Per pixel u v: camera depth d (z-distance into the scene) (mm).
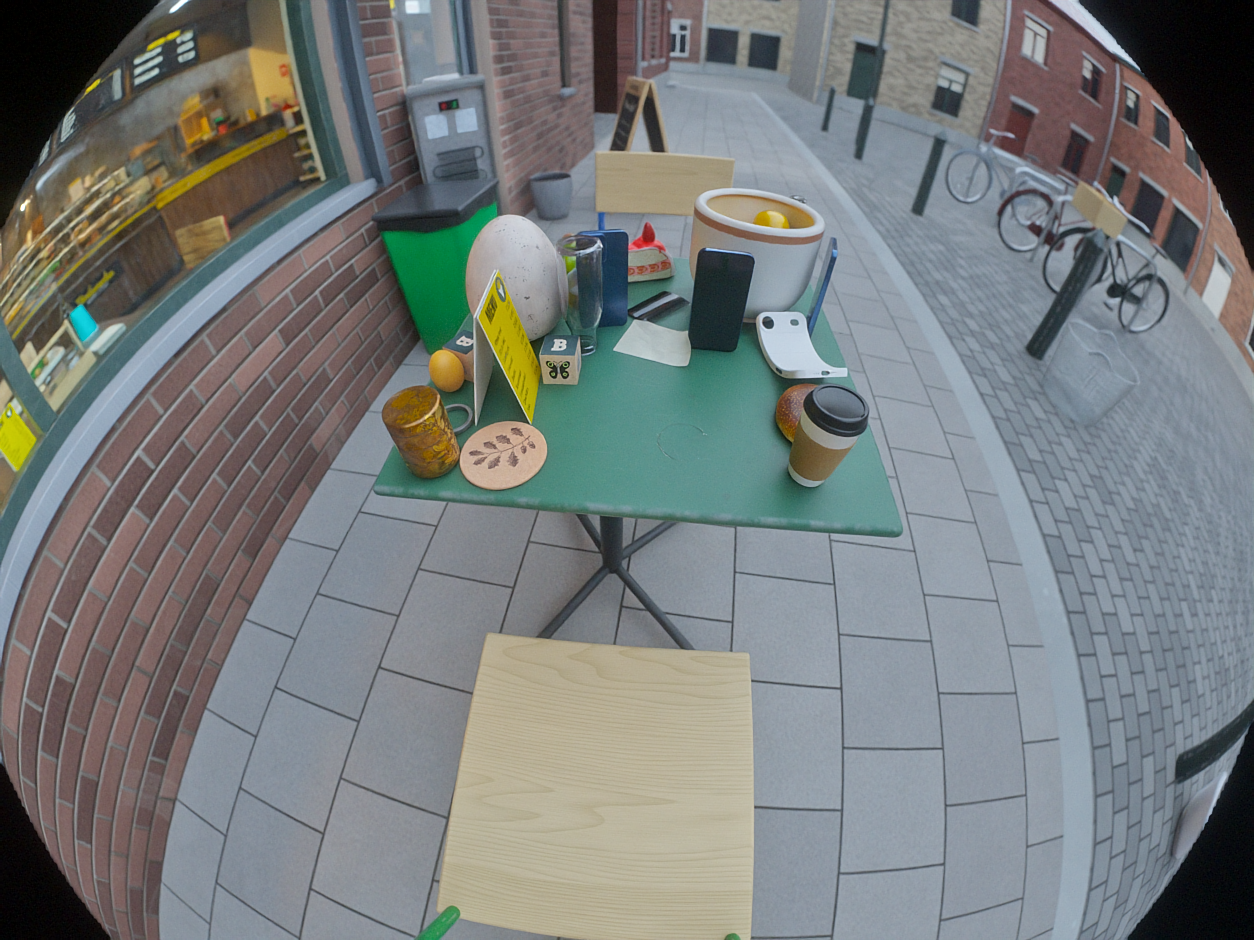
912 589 1177
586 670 612
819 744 940
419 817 837
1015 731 896
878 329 2008
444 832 822
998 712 936
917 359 1870
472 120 1413
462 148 1488
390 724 962
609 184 1085
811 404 394
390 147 1352
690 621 1139
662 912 422
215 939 523
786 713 990
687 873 451
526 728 562
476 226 1431
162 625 798
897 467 1458
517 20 1882
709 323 575
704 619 1141
